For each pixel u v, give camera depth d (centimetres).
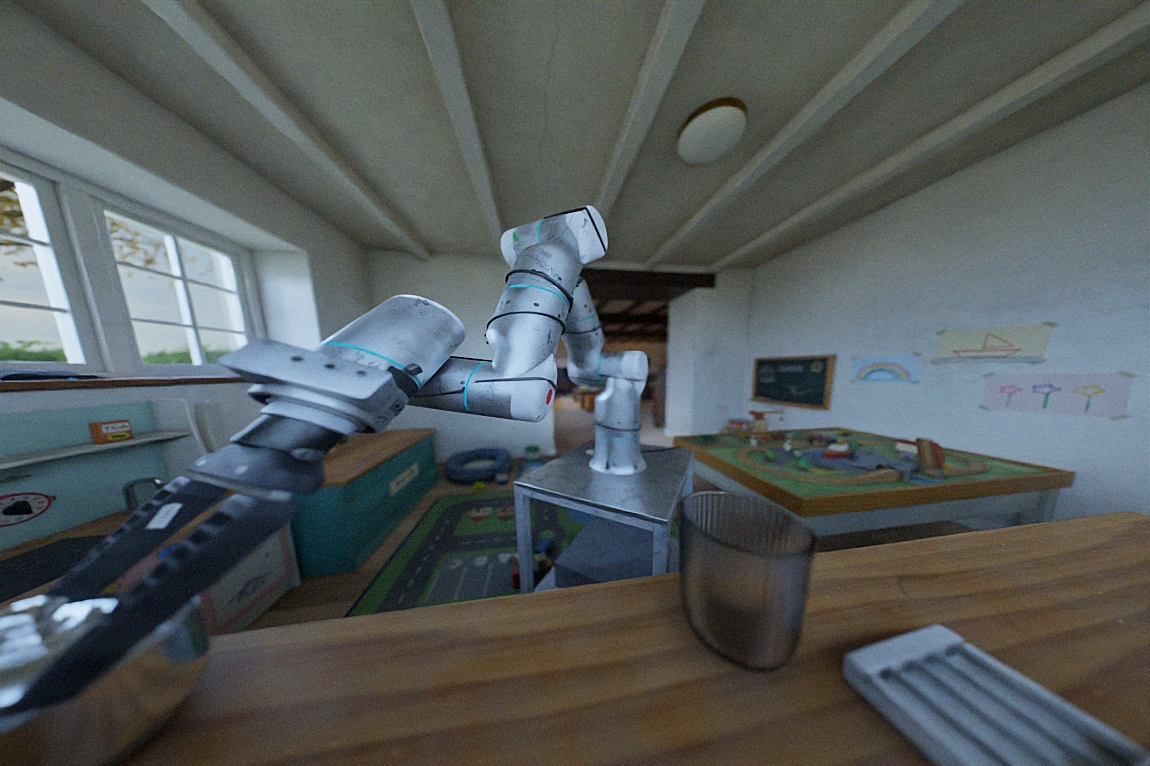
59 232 84.5
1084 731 13.2
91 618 13.5
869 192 138.3
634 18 68.3
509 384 31.8
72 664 11.1
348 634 19.7
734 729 14.2
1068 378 100.3
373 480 117.2
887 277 150.3
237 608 76.4
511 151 109.4
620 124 97.9
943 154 113.9
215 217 111.0
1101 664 17.1
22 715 10.7
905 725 13.8
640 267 227.0
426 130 99.3
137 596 12.6
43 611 12.5
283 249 140.4
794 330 205.7
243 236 126.6
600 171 121.1
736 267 239.6
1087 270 96.0
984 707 14.0
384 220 147.6
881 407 155.6
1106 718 14.5
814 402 192.1
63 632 12.7
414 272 201.6
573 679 16.6
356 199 129.3
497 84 83.7
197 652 15.5
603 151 110.0
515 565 104.1
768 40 73.3
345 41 72.3
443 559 107.9
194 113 91.7
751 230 175.1
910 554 27.2
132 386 80.2
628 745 13.7
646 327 545.4
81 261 87.5
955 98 90.0
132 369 97.2
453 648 18.6
